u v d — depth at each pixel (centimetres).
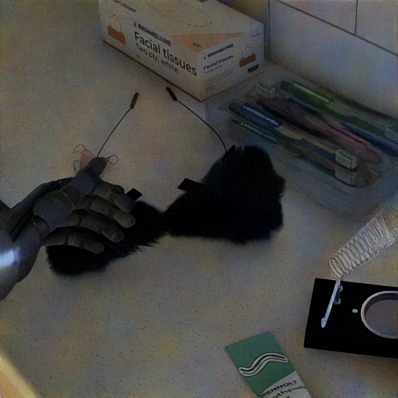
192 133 102.6
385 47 96.4
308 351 75.2
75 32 124.9
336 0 99.0
